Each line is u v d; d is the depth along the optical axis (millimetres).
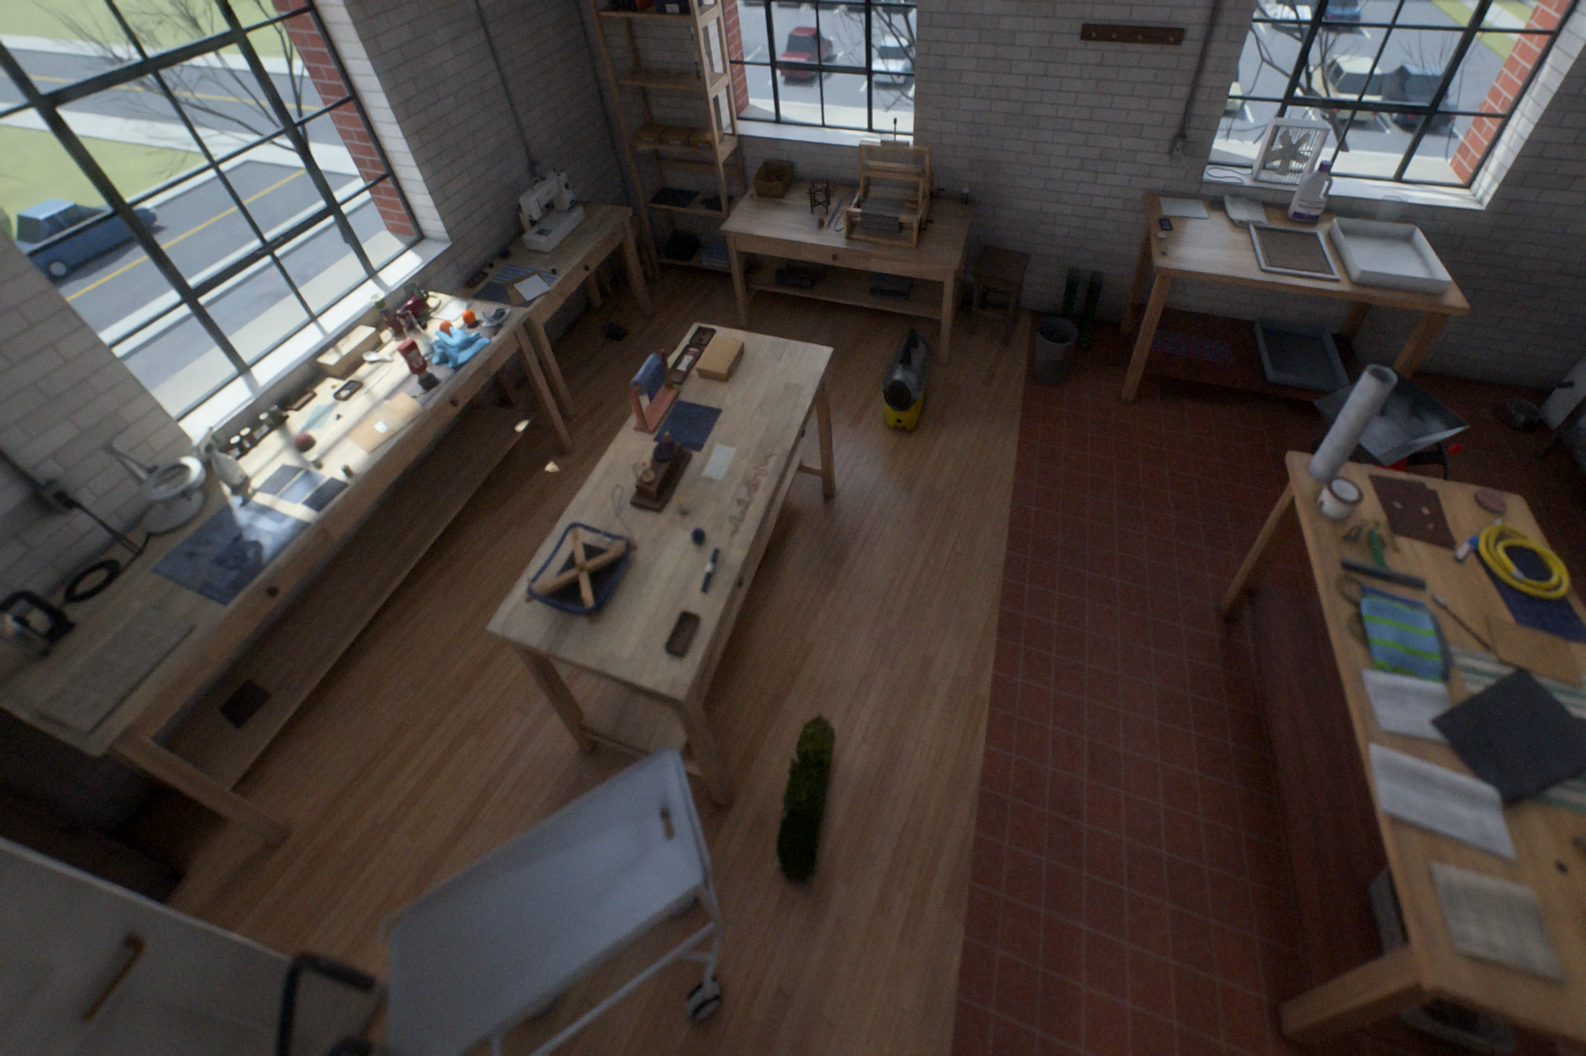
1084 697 2753
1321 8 3314
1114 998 2093
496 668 2956
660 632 2062
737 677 2879
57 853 2077
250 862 2464
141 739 2022
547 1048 1856
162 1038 1537
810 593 3152
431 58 3375
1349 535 2164
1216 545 3238
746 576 2990
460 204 3675
